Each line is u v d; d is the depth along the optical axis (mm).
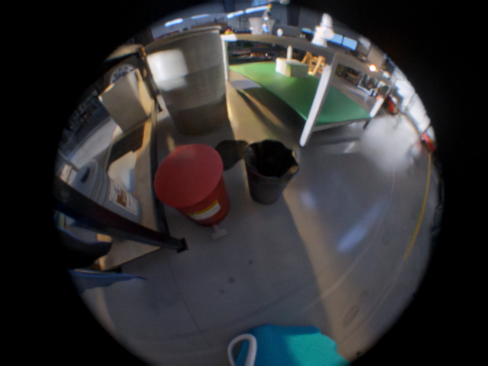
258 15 4178
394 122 1657
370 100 1967
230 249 745
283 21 3594
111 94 583
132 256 517
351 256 694
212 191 491
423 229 684
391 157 1110
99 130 1531
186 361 382
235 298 623
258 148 671
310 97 1087
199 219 653
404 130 1605
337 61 400
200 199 470
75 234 681
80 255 158
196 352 435
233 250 742
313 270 679
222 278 673
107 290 532
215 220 756
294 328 493
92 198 289
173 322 525
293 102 1008
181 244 701
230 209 847
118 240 546
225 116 1142
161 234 531
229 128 1172
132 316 487
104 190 355
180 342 459
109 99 603
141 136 908
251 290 644
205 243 757
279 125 1195
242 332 527
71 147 1601
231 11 4875
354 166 1005
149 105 1094
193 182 479
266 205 857
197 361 395
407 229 721
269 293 635
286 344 340
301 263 702
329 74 480
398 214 794
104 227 234
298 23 3130
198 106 861
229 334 518
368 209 830
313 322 532
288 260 713
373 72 456
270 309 592
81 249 140
